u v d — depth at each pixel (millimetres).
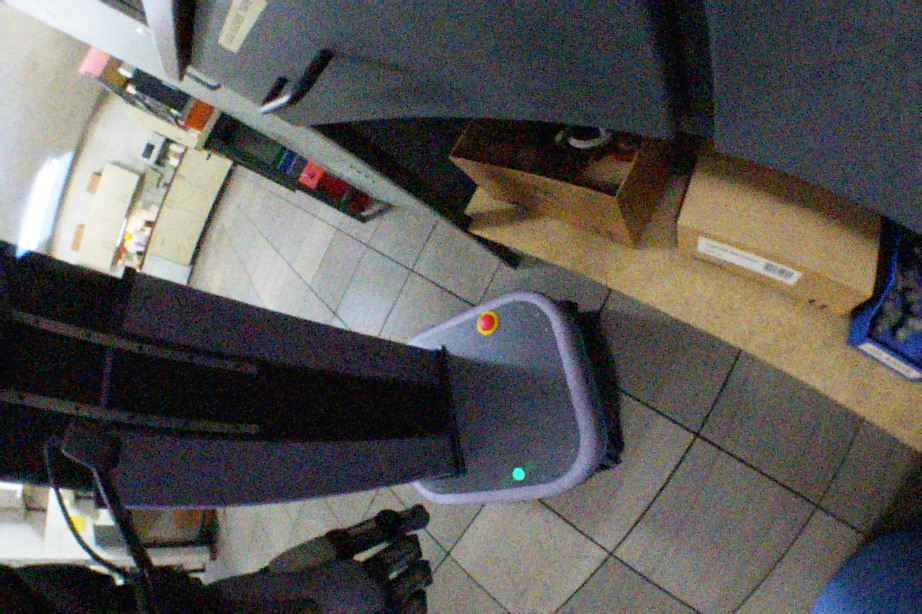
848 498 338
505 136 659
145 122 2977
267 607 88
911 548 179
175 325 298
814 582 318
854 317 285
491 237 706
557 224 622
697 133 115
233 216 3327
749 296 398
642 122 109
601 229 525
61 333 179
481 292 1003
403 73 159
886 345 242
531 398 576
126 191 3320
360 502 1084
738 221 333
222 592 86
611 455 610
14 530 716
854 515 316
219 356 333
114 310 238
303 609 94
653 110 99
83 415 180
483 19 95
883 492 287
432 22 107
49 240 2703
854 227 233
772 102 61
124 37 334
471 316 695
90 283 221
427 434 584
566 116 134
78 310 204
